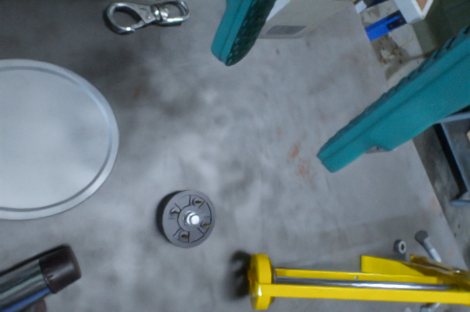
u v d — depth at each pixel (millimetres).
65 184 171
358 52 473
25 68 167
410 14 620
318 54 421
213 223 281
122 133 267
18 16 235
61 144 172
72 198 171
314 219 379
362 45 481
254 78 354
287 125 374
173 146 291
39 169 165
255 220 331
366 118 92
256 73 357
